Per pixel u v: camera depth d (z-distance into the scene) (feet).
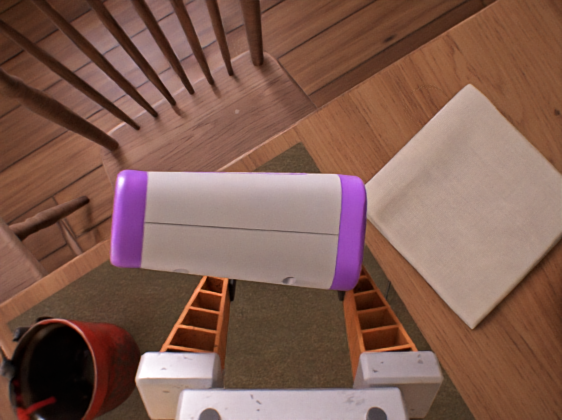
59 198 3.977
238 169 1.491
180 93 2.534
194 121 2.522
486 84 1.511
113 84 4.053
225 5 4.106
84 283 1.460
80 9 4.110
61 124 2.047
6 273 2.460
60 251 3.940
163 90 2.346
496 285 1.442
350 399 0.408
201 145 2.511
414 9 4.101
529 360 1.441
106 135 2.379
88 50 1.807
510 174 1.474
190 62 4.068
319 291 1.456
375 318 0.553
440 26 4.087
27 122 4.029
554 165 1.490
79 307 1.454
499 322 1.451
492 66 1.516
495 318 1.452
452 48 1.521
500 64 1.516
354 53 4.070
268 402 0.404
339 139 1.498
